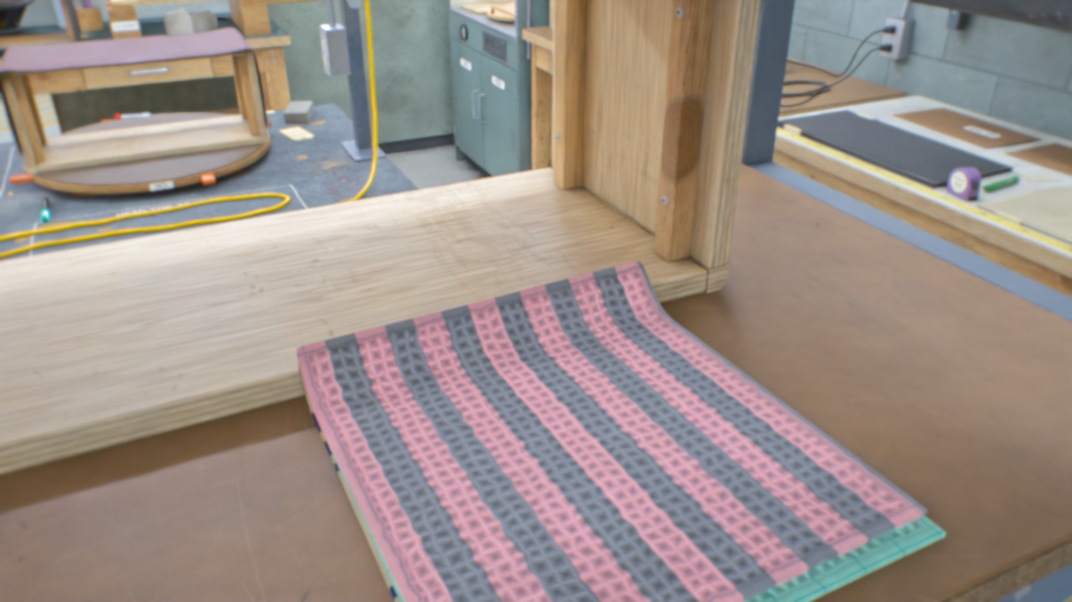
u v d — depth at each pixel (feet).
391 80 15.423
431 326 1.614
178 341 1.620
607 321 1.735
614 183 2.193
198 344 1.610
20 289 1.810
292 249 1.992
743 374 1.581
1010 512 1.289
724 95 1.715
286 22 14.189
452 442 1.399
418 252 1.978
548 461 1.356
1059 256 5.358
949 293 1.923
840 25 9.550
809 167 7.404
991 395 1.564
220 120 7.621
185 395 1.460
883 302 1.885
